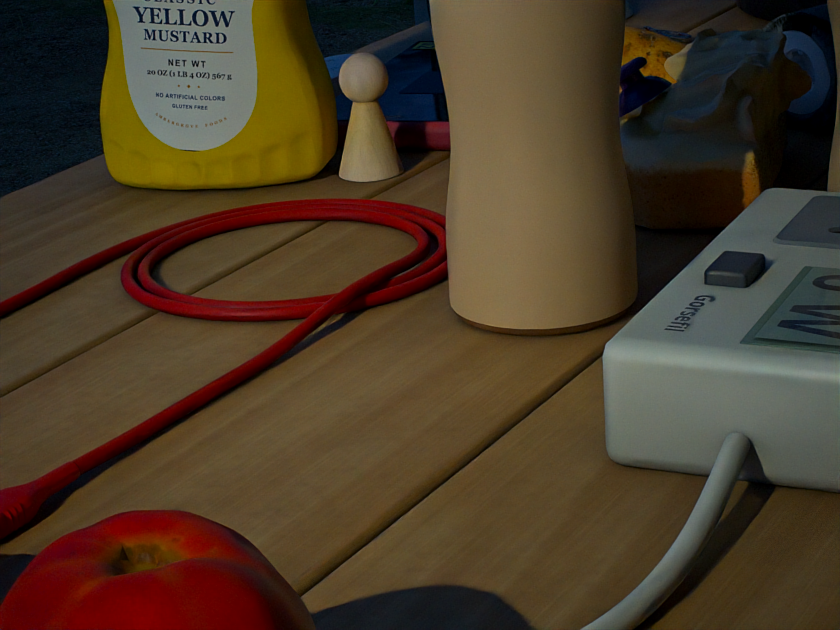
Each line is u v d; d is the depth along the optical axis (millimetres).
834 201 578
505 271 583
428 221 698
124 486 508
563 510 475
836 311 488
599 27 563
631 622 410
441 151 806
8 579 460
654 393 481
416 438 524
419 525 473
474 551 458
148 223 738
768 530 456
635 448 489
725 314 495
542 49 558
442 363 576
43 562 346
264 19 747
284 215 723
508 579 443
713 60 722
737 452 466
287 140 763
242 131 760
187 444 532
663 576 423
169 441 535
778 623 413
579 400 541
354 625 427
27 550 475
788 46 792
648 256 657
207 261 687
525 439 518
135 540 352
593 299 587
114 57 765
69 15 5937
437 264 656
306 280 659
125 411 558
